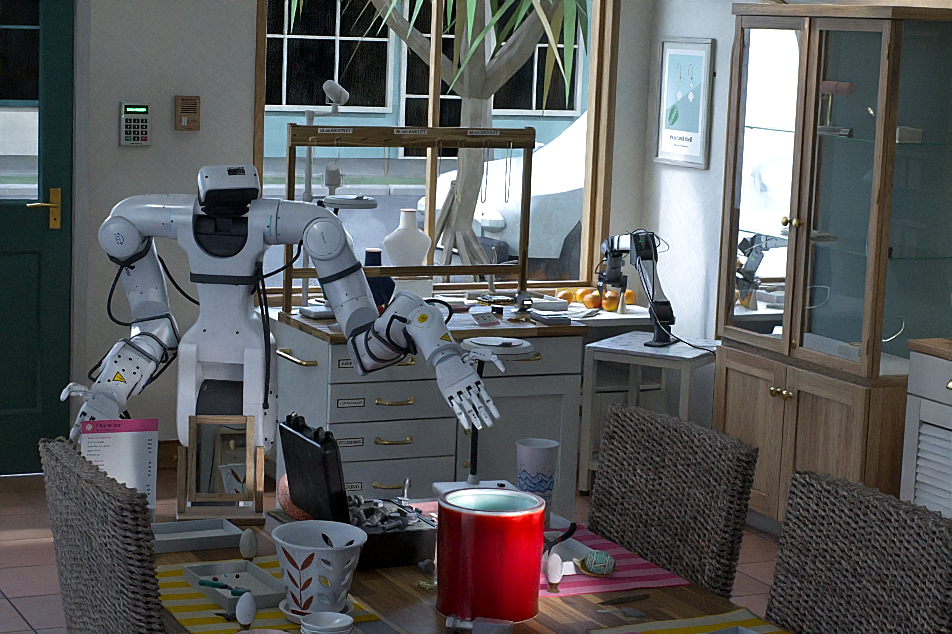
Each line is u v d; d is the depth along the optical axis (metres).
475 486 4.326
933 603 3.174
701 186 8.179
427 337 3.999
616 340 7.732
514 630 3.394
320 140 5.794
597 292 8.258
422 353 4.041
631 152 8.540
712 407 7.582
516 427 5.815
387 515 3.869
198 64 7.676
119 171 7.606
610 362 8.546
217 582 3.474
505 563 3.406
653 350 7.528
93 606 3.362
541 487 4.125
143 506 3.194
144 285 4.542
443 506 3.439
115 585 3.239
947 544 3.158
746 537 7.137
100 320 7.660
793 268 6.907
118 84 7.555
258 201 4.424
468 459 5.754
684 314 8.323
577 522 7.264
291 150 5.776
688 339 7.829
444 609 3.457
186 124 7.651
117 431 3.915
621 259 8.100
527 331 5.762
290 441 3.783
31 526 6.898
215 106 7.729
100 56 7.510
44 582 6.237
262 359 4.471
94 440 3.902
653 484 3.971
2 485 7.467
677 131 8.307
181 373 4.500
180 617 3.385
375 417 5.610
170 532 3.919
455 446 5.731
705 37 8.122
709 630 3.434
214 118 7.734
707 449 3.815
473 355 3.975
